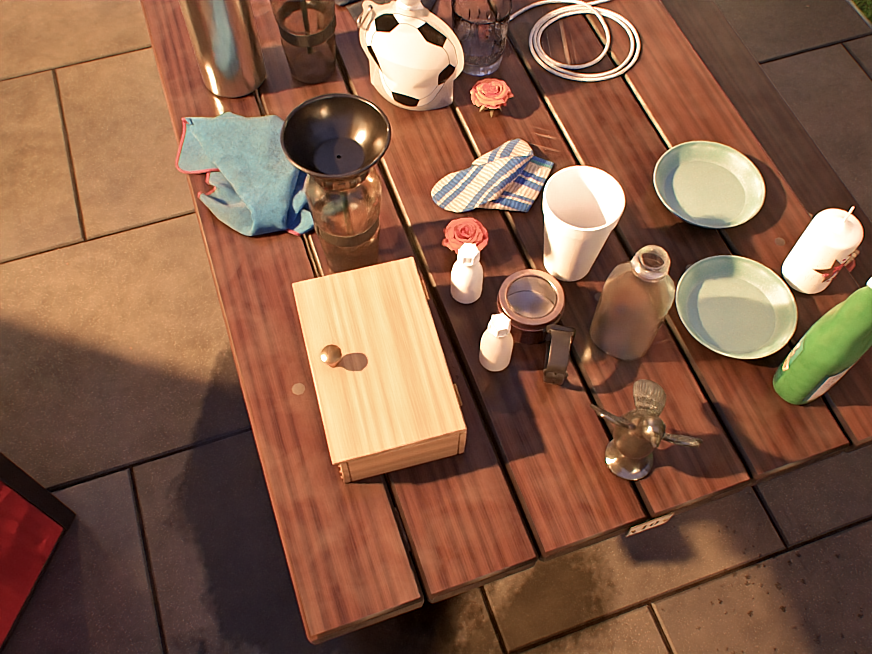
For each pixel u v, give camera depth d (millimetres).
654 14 1327
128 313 1927
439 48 1127
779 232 1125
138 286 1962
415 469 958
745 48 1730
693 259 1102
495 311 1060
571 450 971
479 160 1161
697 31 1753
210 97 1231
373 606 884
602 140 1200
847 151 2187
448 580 898
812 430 987
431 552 913
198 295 1952
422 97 1196
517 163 1145
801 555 1675
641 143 1198
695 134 1207
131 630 1592
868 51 2366
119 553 1662
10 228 2038
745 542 1686
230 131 1172
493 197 1119
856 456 1779
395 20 1110
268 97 1233
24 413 1804
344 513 932
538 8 1331
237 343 1034
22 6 2415
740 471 961
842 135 2214
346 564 905
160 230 2040
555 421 988
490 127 1209
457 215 1132
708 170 1169
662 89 1249
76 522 1691
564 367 959
